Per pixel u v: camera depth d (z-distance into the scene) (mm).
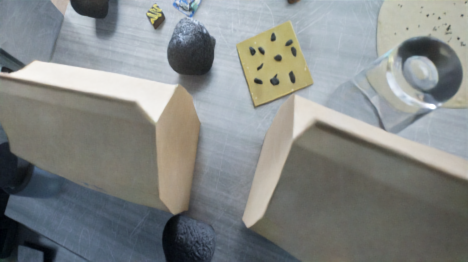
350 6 447
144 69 528
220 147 455
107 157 258
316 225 206
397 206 168
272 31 466
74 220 499
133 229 466
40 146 292
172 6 541
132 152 241
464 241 157
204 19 515
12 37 496
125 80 289
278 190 210
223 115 466
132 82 285
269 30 467
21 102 264
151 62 527
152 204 322
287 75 443
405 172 134
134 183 262
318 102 429
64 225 503
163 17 533
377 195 171
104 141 248
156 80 515
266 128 442
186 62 432
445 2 410
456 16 402
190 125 385
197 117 433
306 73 435
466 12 399
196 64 439
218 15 509
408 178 139
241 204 427
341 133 134
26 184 421
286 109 276
